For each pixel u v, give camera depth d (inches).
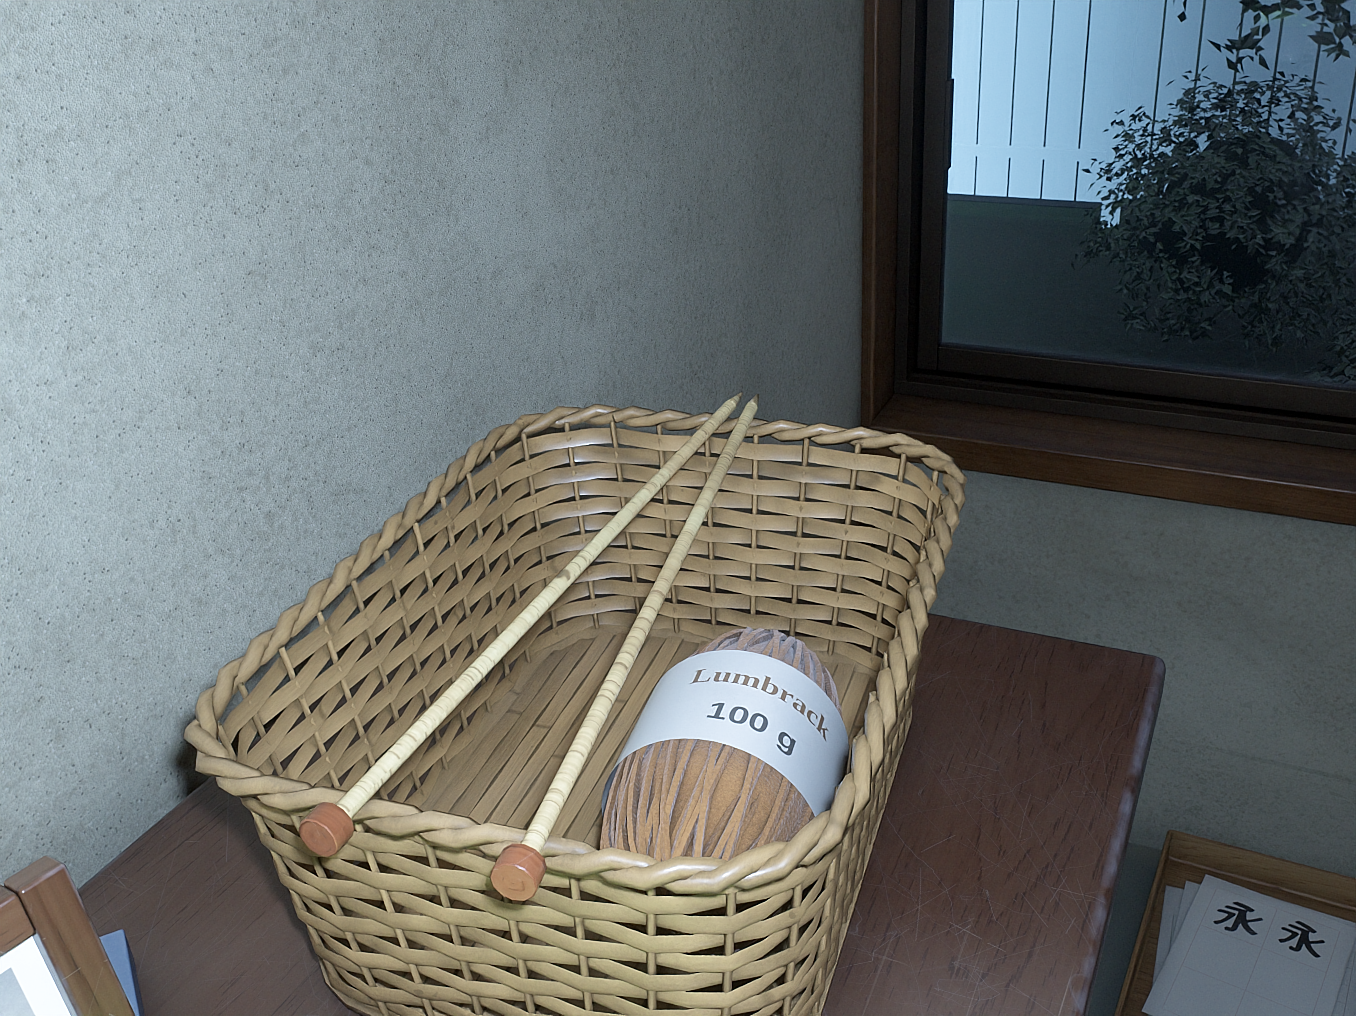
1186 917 62.43
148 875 22.17
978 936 19.93
